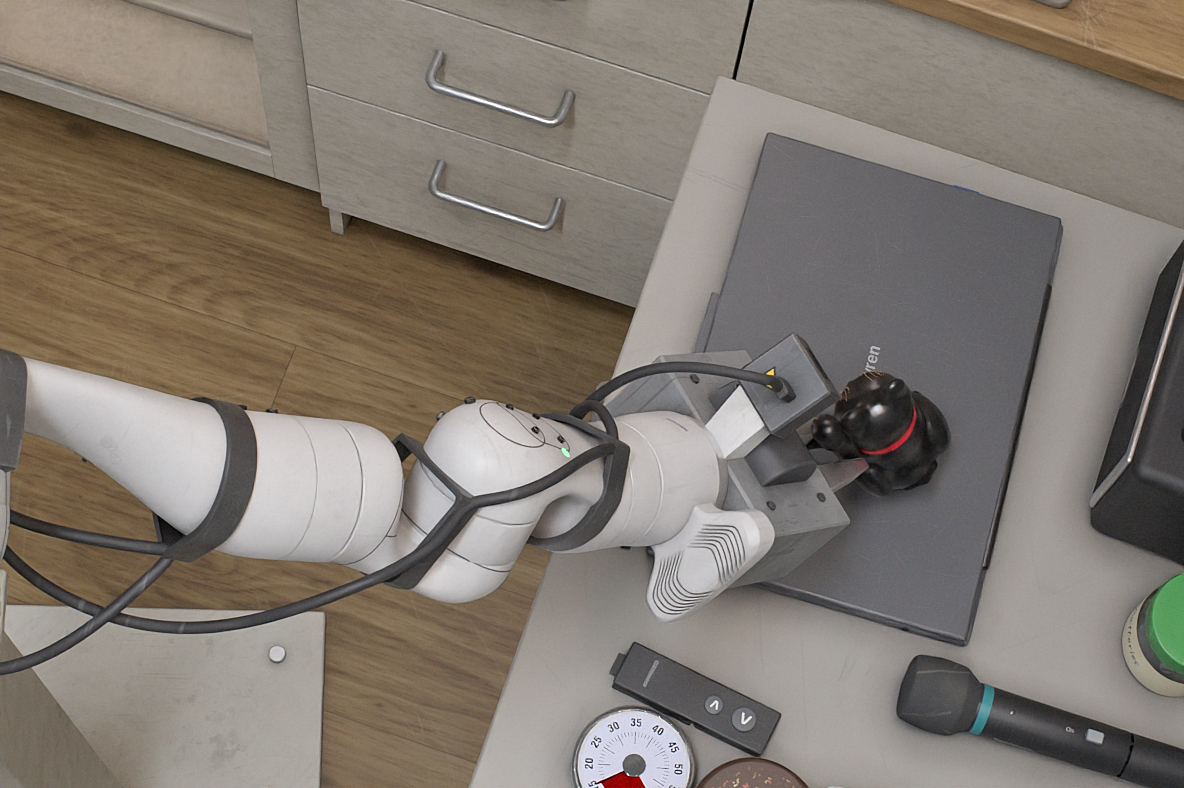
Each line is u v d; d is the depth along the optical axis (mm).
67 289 2535
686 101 2000
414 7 2004
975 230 1597
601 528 1184
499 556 1129
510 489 1102
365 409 2501
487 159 2236
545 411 2512
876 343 1561
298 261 2563
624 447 1182
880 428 1391
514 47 2012
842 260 1583
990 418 1545
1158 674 1464
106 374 2500
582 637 1493
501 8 1956
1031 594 1520
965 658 1501
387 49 2093
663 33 1906
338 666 2393
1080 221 1627
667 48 1927
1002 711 1449
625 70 1986
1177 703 1497
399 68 2120
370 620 2413
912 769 1471
